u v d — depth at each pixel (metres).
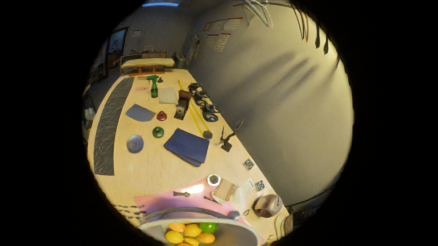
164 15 1.058
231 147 0.506
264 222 0.171
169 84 0.765
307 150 0.414
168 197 0.205
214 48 1.164
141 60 0.633
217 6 0.805
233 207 0.254
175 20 1.500
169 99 0.612
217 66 1.184
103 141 0.148
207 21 1.189
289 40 0.357
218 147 0.491
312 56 0.251
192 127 0.521
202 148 0.401
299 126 0.487
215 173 0.371
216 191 0.295
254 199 0.302
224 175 0.377
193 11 1.238
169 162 0.322
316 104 0.344
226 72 1.062
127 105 0.387
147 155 0.289
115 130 0.241
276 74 0.584
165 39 1.993
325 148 0.260
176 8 0.887
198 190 0.279
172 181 0.267
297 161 0.481
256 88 0.777
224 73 1.094
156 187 0.213
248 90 0.855
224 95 1.156
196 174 0.335
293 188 0.442
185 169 0.332
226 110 1.163
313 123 0.380
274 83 0.621
